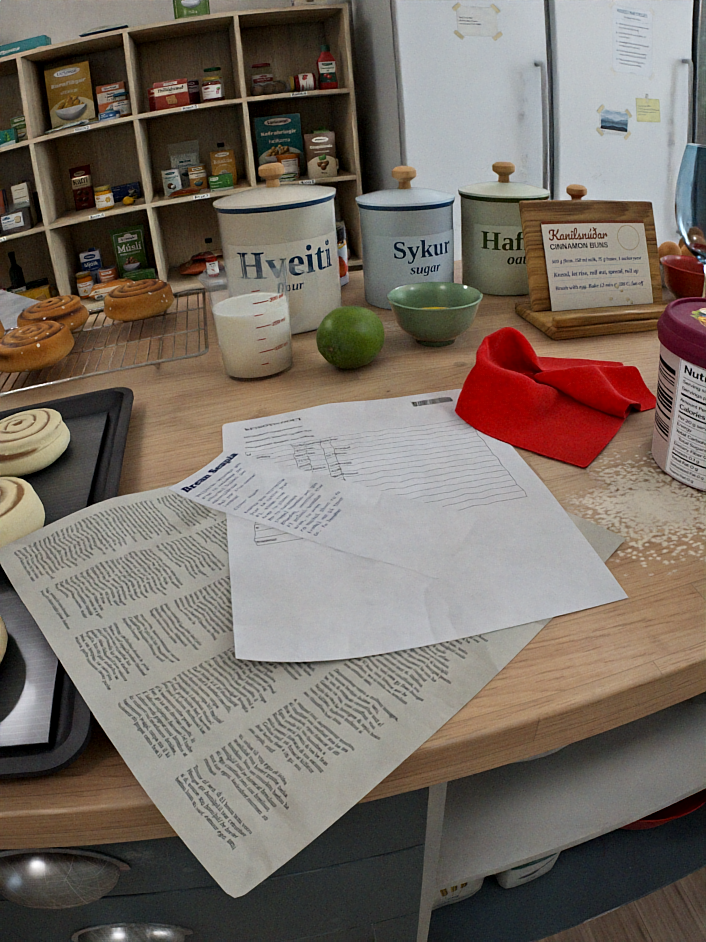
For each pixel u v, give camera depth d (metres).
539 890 0.819
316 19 2.209
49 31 2.049
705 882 0.879
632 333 0.659
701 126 2.191
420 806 0.348
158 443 0.520
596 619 0.321
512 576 0.354
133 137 2.401
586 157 2.208
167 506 0.429
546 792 0.592
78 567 0.358
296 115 2.331
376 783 0.255
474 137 2.100
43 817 0.244
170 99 2.053
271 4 2.208
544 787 0.598
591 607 0.329
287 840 0.237
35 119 2.015
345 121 2.329
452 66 1.934
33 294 2.334
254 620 0.334
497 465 0.450
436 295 0.679
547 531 0.384
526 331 0.674
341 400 0.559
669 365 0.389
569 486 0.425
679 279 0.705
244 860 0.231
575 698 0.280
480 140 2.110
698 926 0.814
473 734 0.271
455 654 0.311
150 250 2.698
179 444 0.515
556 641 0.312
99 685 0.286
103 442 0.528
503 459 0.457
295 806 0.249
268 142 2.374
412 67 1.916
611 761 0.611
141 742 0.263
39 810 0.244
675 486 0.413
